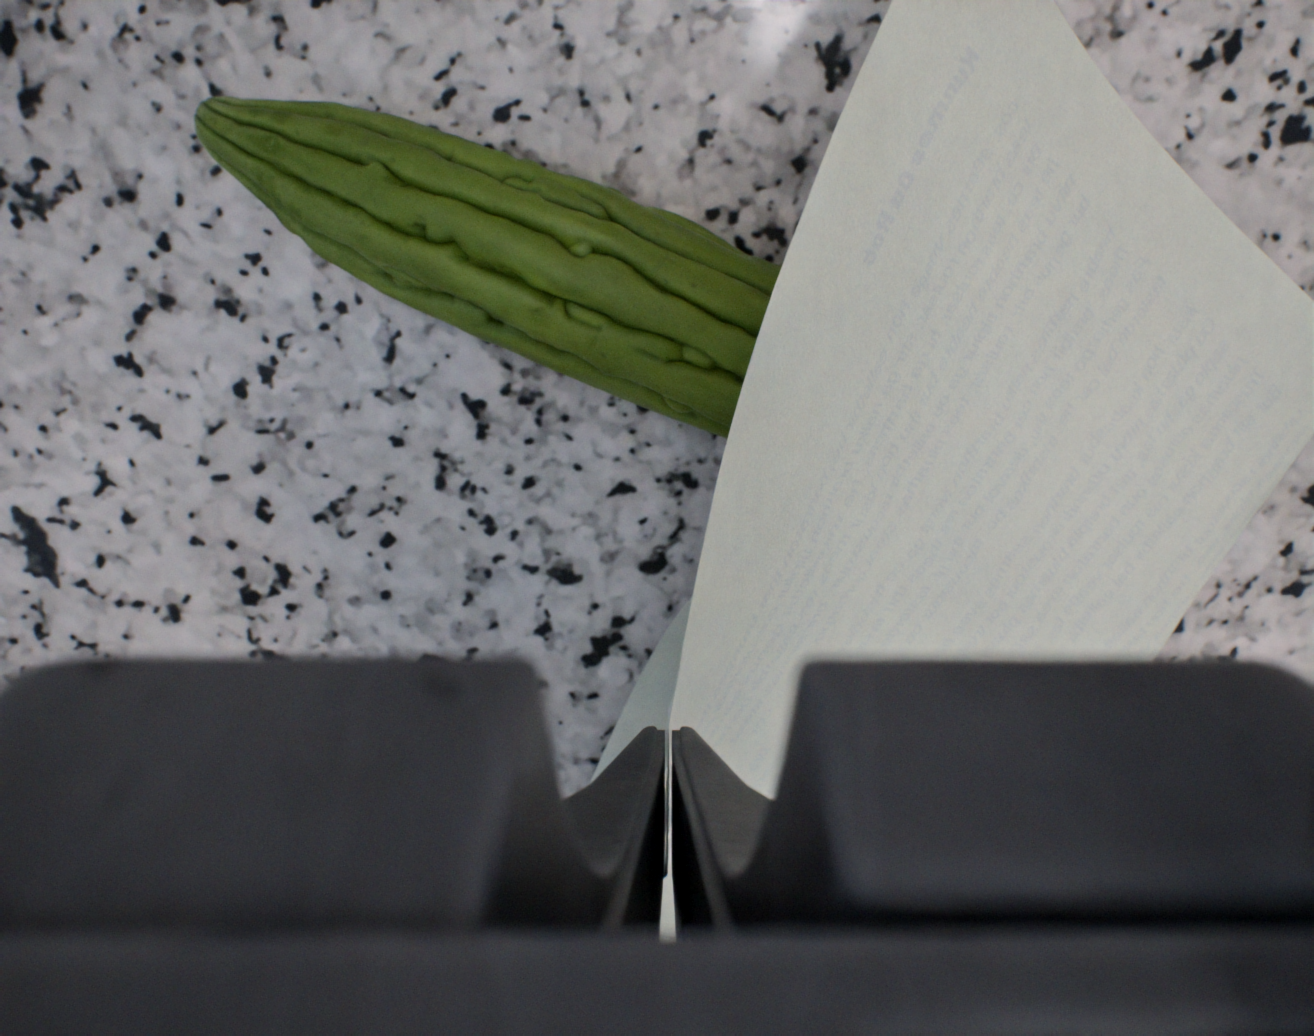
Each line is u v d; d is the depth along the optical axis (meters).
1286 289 0.223
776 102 0.236
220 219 0.243
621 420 0.259
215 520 0.266
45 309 0.249
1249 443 0.233
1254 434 0.232
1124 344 0.216
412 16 0.230
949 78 0.172
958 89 0.174
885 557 0.205
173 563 0.269
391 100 0.235
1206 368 0.224
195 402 0.256
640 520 0.267
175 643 0.277
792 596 0.187
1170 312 0.218
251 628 0.275
